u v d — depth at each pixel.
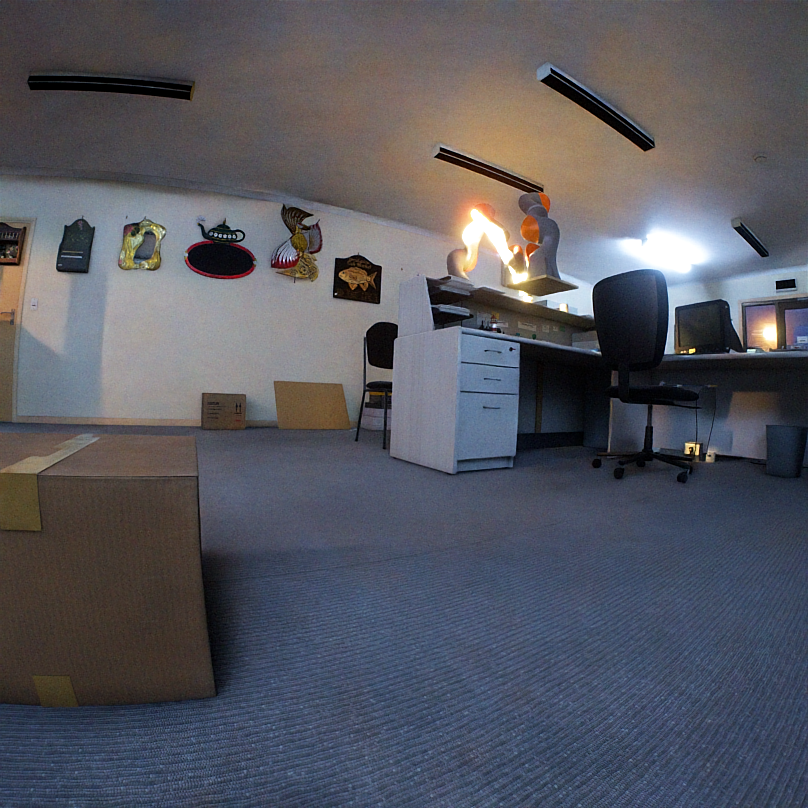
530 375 3.141
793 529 0.962
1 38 1.352
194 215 3.926
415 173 3.819
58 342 3.321
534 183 3.753
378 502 1.464
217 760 0.315
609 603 0.685
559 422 3.337
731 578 0.716
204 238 4.000
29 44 1.506
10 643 0.302
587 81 2.223
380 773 0.325
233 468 1.937
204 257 3.999
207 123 2.856
